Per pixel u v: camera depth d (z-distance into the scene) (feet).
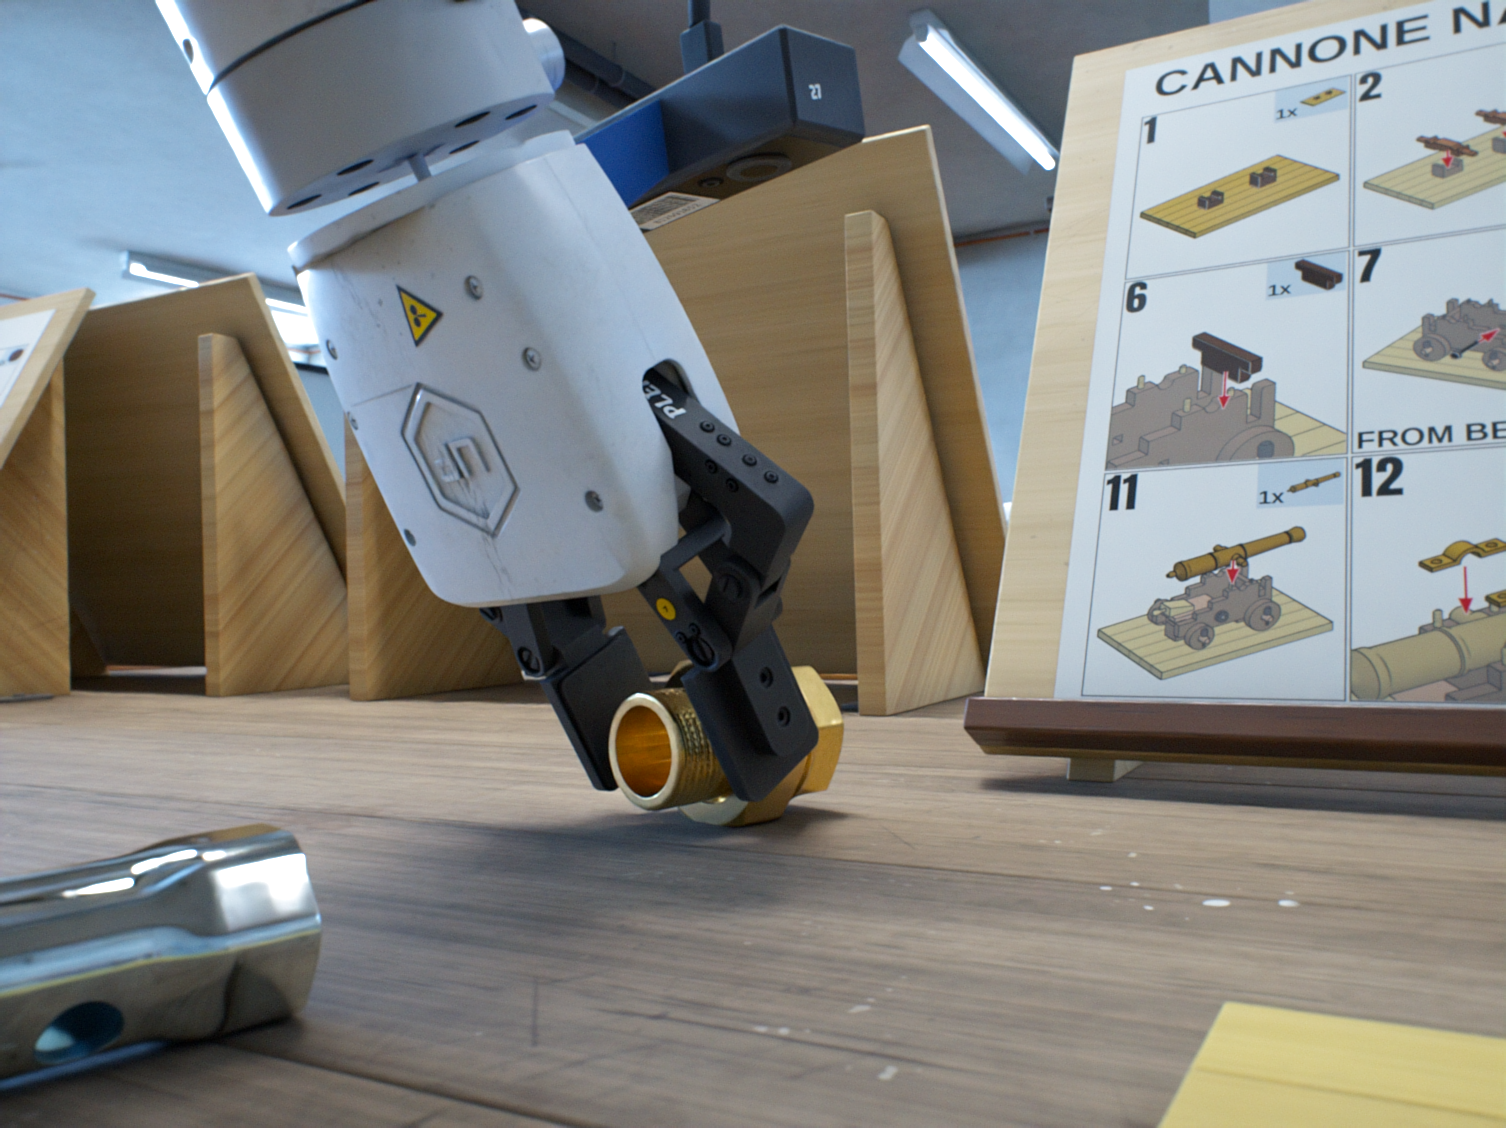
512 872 0.992
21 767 1.731
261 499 3.009
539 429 0.927
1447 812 1.134
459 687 2.911
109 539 3.628
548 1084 0.563
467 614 2.941
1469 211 1.414
